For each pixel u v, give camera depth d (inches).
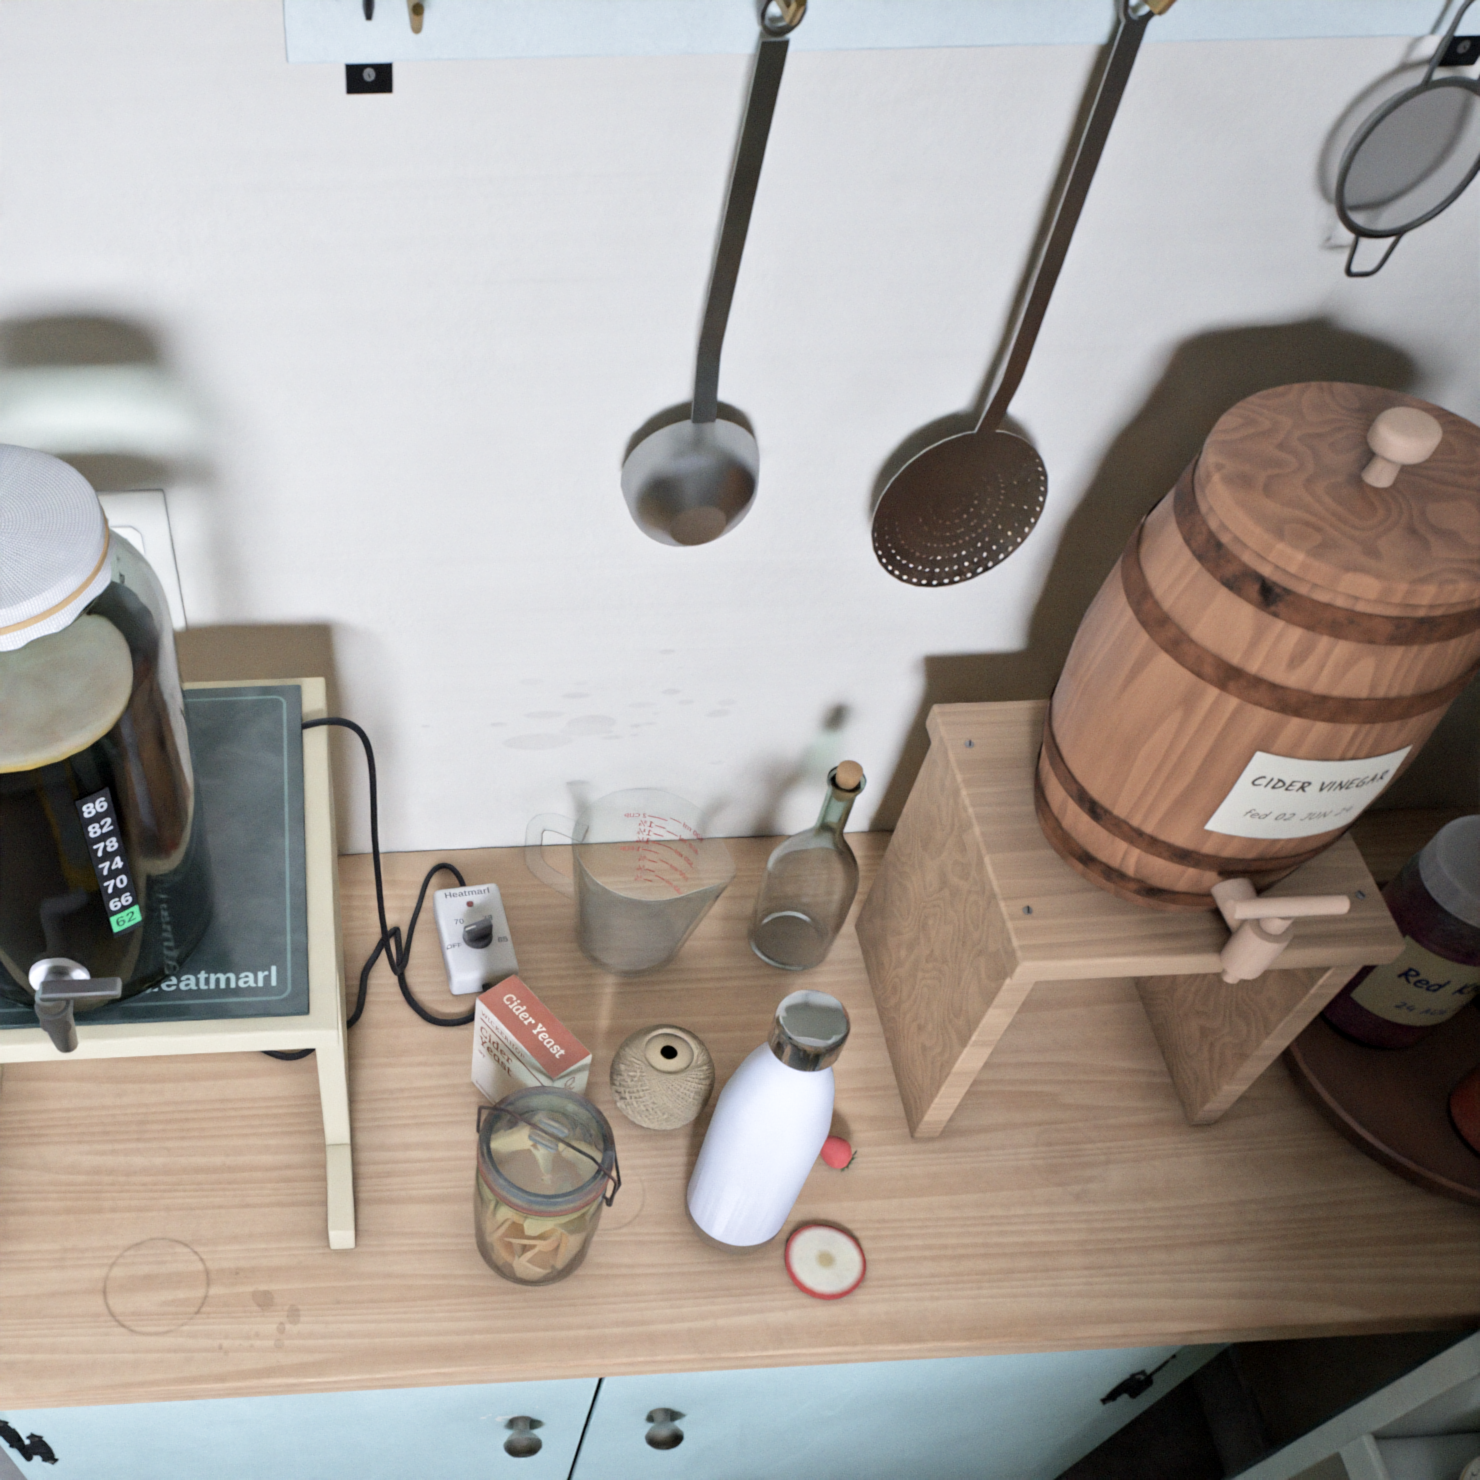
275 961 31.66
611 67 28.68
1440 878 39.13
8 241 30.86
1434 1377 36.79
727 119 29.62
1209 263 32.77
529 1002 39.82
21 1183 41.80
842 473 36.91
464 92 28.91
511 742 44.36
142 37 27.78
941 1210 41.39
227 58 28.17
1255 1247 40.80
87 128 29.08
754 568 39.29
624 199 30.85
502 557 38.51
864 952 45.79
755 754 45.42
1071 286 33.05
